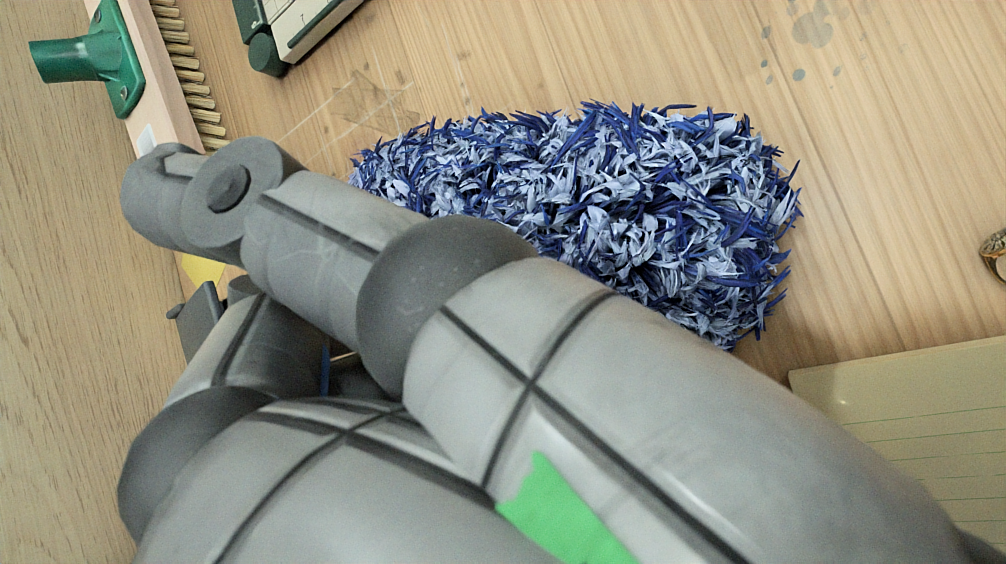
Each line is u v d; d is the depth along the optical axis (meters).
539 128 0.218
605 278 0.196
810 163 0.224
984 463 0.192
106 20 0.438
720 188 0.183
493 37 0.303
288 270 0.061
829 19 0.218
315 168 0.389
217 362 0.060
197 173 0.073
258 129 0.423
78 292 0.429
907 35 0.205
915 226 0.207
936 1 0.200
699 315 0.181
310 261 0.059
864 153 0.214
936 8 0.200
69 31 0.495
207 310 0.353
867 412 0.209
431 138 0.243
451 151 0.241
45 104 0.457
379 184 0.264
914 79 0.205
